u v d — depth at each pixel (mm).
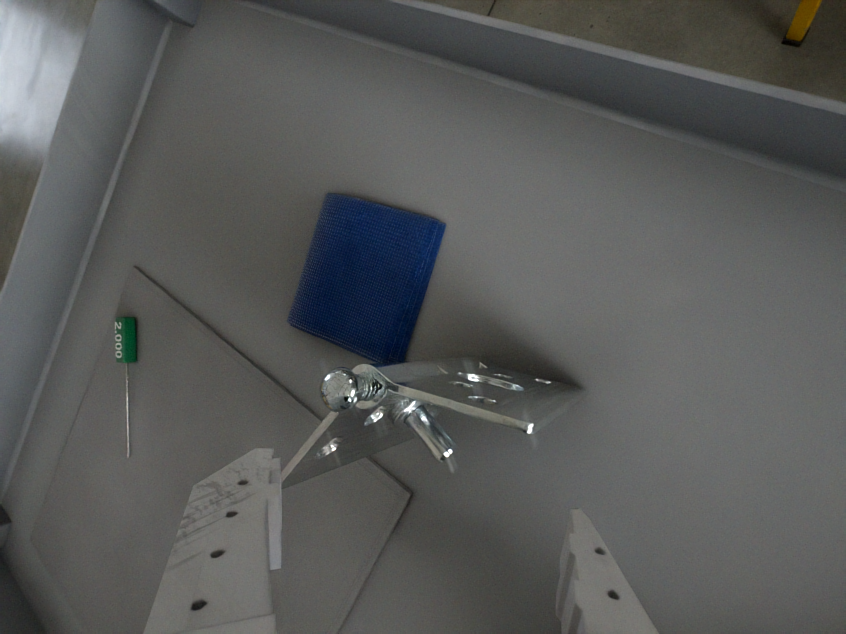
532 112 197
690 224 168
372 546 216
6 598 337
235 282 269
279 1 250
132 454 298
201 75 293
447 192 212
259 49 272
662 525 167
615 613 72
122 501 300
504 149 201
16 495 363
